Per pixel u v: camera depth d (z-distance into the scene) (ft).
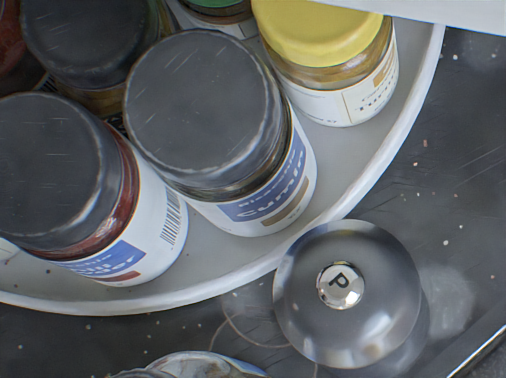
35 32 1.443
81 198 1.340
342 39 1.426
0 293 1.698
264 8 1.431
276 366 1.810
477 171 1.841
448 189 1.838
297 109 1.747
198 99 1.352
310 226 1.706
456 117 1.851
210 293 1.722
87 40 1.442
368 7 1.223
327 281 1.313
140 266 1.624
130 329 1.817
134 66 1.357
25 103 1.353
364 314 1.351
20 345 1.815
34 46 1.440
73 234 1.357
